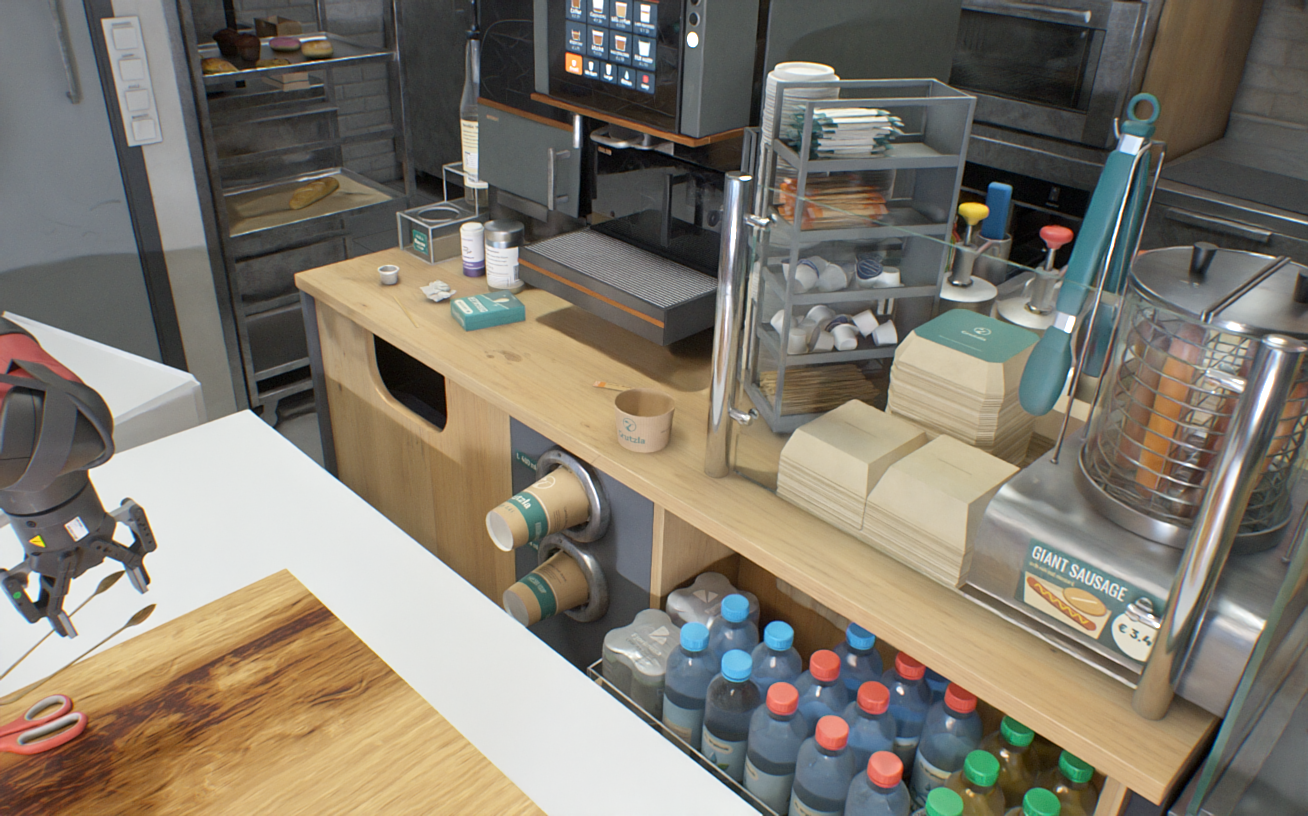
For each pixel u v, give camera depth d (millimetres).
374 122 5236
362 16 4983
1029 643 1076
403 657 1242
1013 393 1236
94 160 2472
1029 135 2792
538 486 1427
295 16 4750
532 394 1508
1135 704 994
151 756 1098
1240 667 946
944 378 1245
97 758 1093
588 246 1670
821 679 1177
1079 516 1063
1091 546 1033
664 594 1421
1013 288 1731
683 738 1260
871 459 1207
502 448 1586
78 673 1199
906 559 1185
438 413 1870
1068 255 3688
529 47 1711
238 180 3314
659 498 1310
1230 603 956
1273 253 2560
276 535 1443
